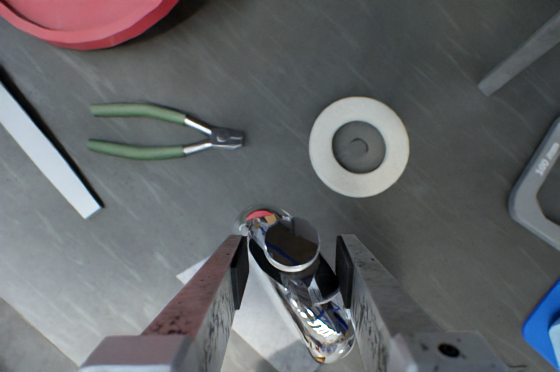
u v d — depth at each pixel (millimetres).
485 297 368
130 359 60
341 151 359
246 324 343
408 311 82
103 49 346
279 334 346
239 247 131
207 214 347
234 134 342
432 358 60
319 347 141
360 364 353
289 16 364
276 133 357
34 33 318
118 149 329
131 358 60
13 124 324
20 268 329
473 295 367
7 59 338
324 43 366
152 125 347
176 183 346
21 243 330
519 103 382
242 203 351
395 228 363
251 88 357
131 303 336
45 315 329
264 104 358
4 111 324
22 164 334
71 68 342
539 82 386
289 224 120
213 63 355
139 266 339
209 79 354
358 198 361
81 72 343
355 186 350
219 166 350
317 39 366
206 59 355
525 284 372
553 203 380
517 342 368
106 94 344
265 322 345
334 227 357
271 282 136
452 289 365
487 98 379
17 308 327
